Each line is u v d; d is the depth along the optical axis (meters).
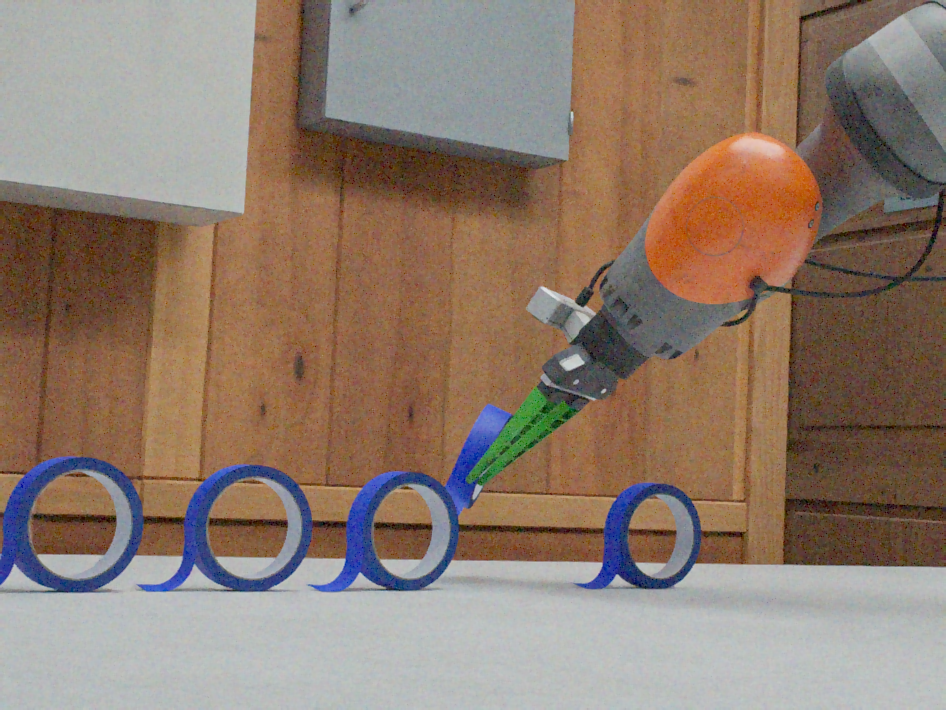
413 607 1.133
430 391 2.025
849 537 3.514
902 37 1.240
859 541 3.488
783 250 1.282
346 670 0.763
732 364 2.303
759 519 2.298
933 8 1.242
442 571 1.308
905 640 1.053
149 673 0.720
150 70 1.686
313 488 1.921
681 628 1.066
